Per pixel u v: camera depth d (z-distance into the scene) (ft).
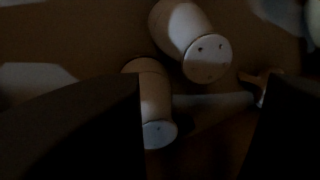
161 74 0.563
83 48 0.599
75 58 0.613
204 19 0.402
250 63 0.751
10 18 0.479
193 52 0.338
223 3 0.586
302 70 0.856
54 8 0.505
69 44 0.582
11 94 0.638
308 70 0.852
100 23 0.564
